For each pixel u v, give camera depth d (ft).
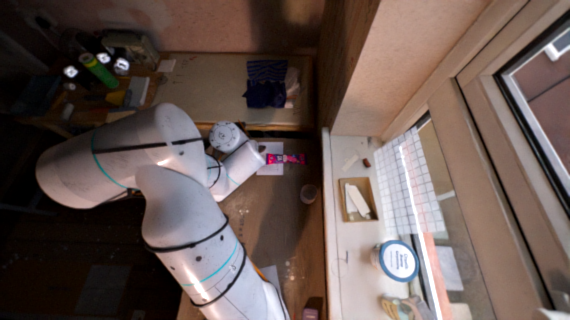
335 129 2.471
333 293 1.875
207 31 3.861
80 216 5.404
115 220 5.356
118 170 0.787
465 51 1.357
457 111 1.409
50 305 4.573
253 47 4.133
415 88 1.817
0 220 5.374
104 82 3.681
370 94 1.906
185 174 0.876
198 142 0.989
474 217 1.257
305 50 4.153
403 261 1.736
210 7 3.472
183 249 0.854
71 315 4.503
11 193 5.678
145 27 3.833
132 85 3.831
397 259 1.743
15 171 5.957
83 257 4.989
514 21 1.115
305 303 2.394
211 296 0.953
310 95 3.719
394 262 1.733
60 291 4.685
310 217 2.807
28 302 4.599
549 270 0.936
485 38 1.229
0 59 3.941
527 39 1.069
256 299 1.106
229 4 3.419
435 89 1.629
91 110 3.491
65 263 4.927
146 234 0.841
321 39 3.594
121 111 3.430
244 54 4.185
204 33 3.899
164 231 0.817
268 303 1.182
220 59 4.126
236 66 4.040
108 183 0.812
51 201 5.579
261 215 2.822
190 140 0.886
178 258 0.862
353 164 2.417
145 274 4.830
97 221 5.347
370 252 2.017
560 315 0.837
